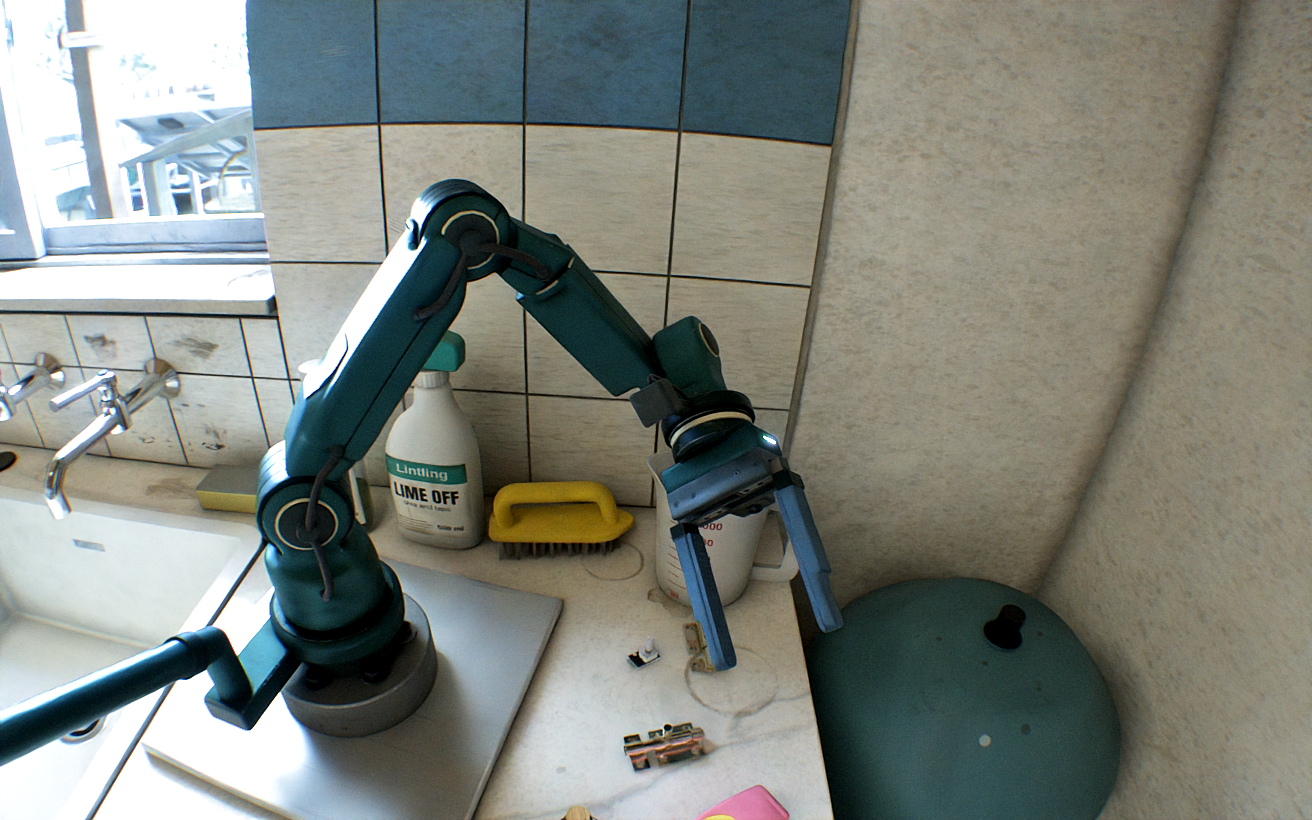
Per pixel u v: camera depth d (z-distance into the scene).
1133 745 0.653
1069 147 0.612
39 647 0.760
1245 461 0.549
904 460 0.806
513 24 0.563
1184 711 0.583
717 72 0.586
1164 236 0.653
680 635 0.653
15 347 0.723
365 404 0.414
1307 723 0.422
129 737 0.454
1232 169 0.562
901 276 0.690
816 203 0.647
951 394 0.760
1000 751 0.544
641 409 0.426
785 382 0.747
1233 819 0.477
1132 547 0.720
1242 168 0.547
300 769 0.460
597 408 0.765
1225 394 0.583
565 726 0.548
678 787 0.502
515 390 0.754
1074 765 0.543
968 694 0.577
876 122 0.611
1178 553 0.636
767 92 0.595
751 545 0.656
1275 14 0.470
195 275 0.754
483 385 0.752
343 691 0.486
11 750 0.217
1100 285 0.686
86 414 0.777
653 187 0.641
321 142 0.613
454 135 0.615
